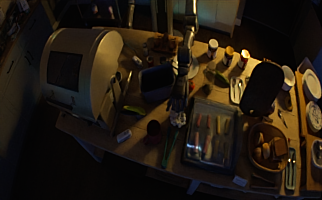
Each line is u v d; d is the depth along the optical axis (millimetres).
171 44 1251
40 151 1931
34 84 2024
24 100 1862
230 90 1154
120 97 1108
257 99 940
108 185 1745
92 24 2710
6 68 1459
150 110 1145
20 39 1603
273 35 2372
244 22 2489
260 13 2581
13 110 1663
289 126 1008
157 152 1040
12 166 1671
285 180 877
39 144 1969
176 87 964
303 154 913
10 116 1622
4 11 1545
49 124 2070
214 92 1157
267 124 967
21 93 1789
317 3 1438
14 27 1560
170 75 1100
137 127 1109
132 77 1251
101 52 831
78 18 2839
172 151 1035
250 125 1047
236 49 2281
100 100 903
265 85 844
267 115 1059
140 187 1721
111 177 1776
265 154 896
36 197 1697
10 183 1615
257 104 968
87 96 802
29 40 1769
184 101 968
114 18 2470
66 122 1161
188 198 1643
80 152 1900
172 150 1037
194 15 1189
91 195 1710
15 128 1729
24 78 1810
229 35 2381
